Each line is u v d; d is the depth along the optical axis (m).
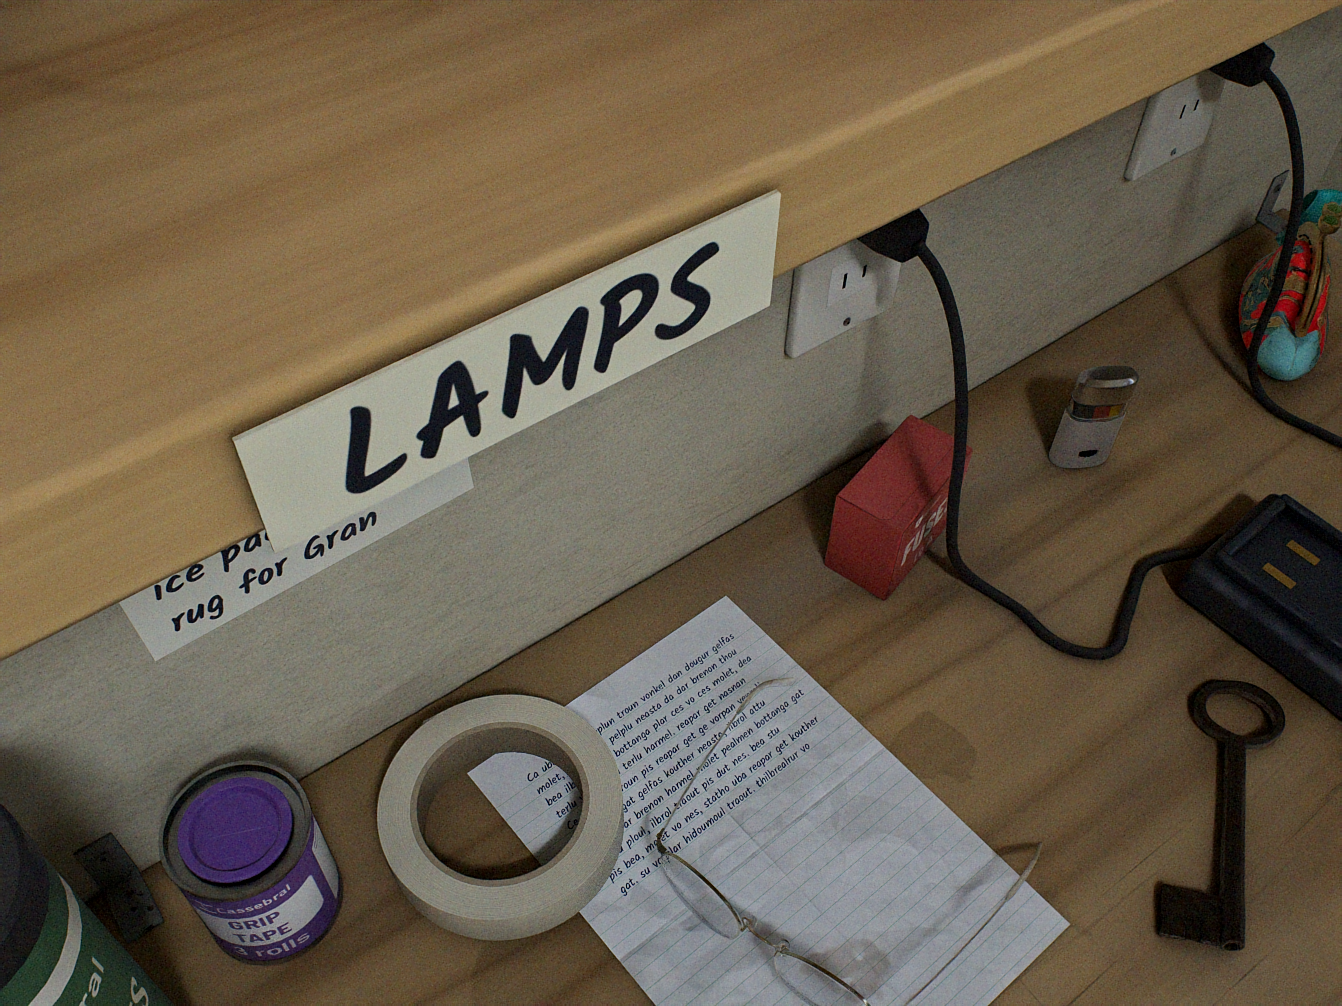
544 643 0.665
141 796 0.550
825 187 0.160
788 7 0.174
